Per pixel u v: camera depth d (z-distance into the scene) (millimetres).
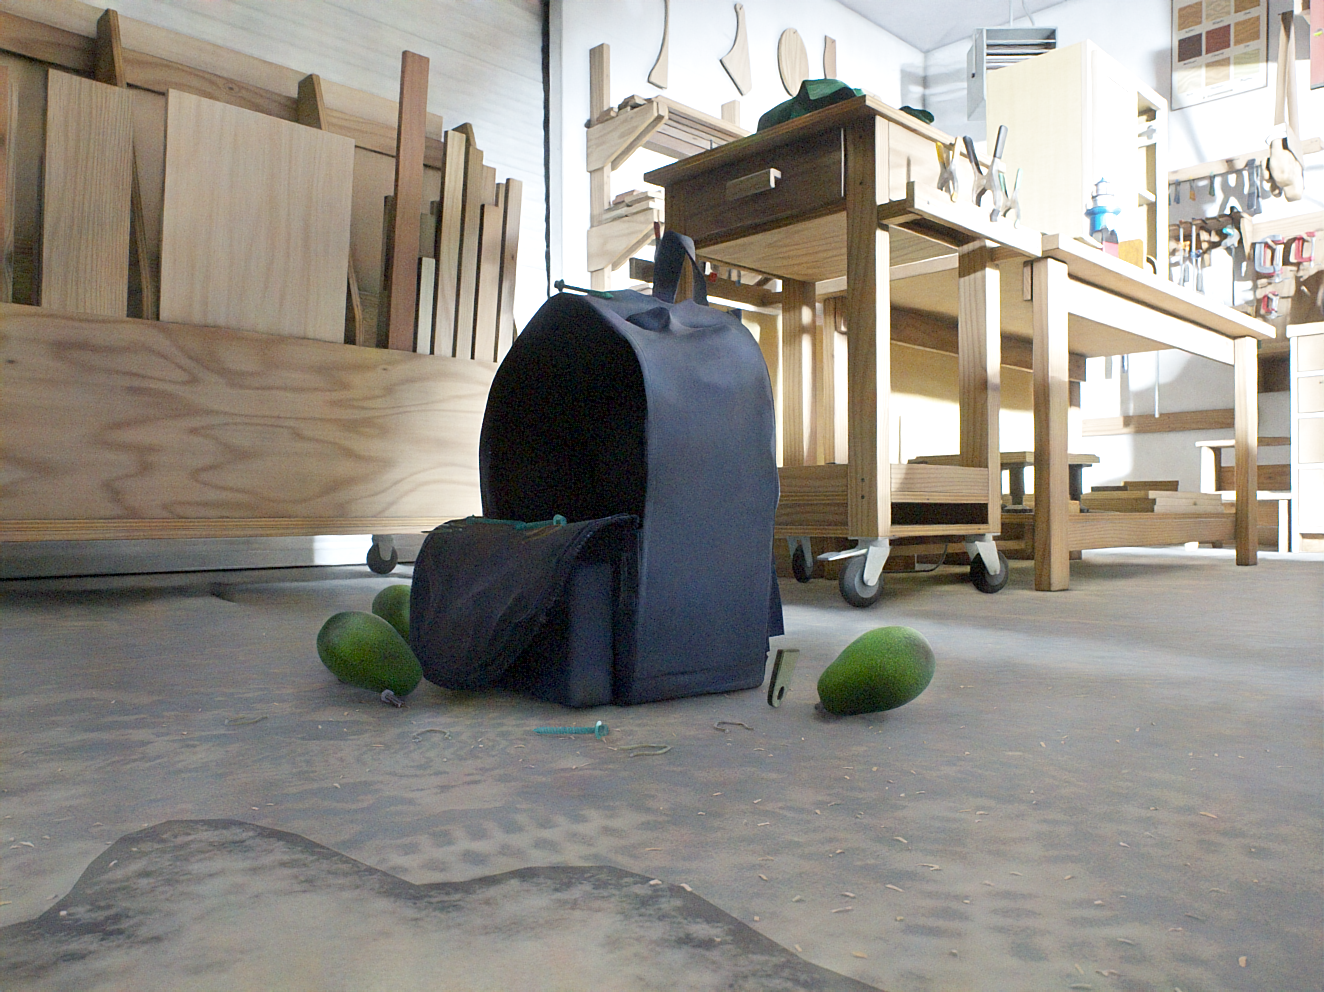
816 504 1807
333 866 468
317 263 2027
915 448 2898
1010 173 2958
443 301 2237
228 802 574
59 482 1709
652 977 348
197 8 2938
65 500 1715
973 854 481
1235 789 591
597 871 460
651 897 429
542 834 514
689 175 2009
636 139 3883
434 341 2236
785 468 1847
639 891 436
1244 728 756
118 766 657
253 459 1941
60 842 505
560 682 839
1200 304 2572
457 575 937
